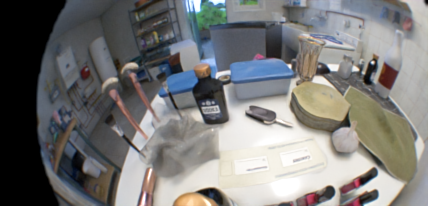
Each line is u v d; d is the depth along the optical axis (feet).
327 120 0.776
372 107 0.889
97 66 4.798
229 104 1.149
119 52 7.008
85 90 4.205
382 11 1.315
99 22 3.989
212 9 16.758
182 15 6.778
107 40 5.743
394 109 0.855
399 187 0.308
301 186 0.587
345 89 1.189
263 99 1.165
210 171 0.703
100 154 2.183
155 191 0.578
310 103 0.881
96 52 4.220
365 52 2.864
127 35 6.366
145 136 0.874
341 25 3.547
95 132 4.670
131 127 4.914
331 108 0.823
